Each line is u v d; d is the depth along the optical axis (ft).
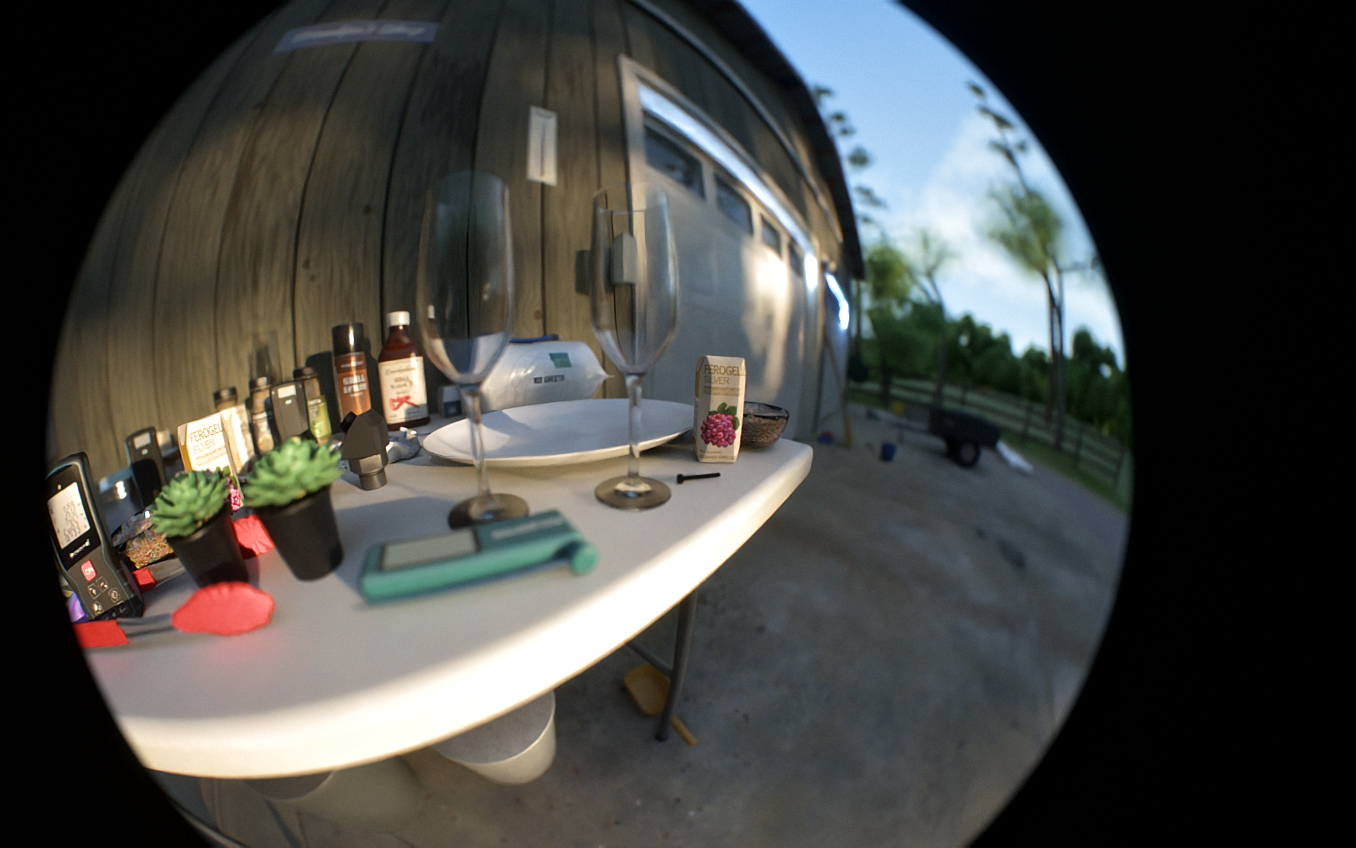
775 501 0.829
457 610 0.393
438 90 1.146
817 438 9.508
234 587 0.220
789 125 5.487
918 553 3.133
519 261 2.203
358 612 0.353
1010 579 1.477
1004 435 10.530
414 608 0.384
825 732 1.394
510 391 1.560
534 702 1.438
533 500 0.740
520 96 1.560
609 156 2.340
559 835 0.981
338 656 0.267
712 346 4.932
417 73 0.935
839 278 10.995
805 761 1.217
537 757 1.317
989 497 3.829
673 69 2.295
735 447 0.914
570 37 1.363
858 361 14.521
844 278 12.260
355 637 0.306
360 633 0.316
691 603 1.300
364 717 0.209
